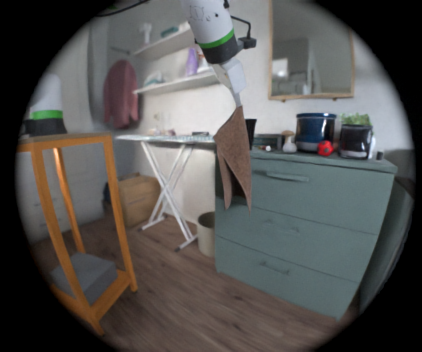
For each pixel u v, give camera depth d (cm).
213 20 35.8
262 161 76.6
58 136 49.5
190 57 124.7
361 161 57.5
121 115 176.1
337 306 69.2
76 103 140.5
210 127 139.1
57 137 49.1
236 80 50.8
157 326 74.9
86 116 149.2
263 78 108.6
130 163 216.7
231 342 68.5
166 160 177.0
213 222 145.1
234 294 94.6
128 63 159.8
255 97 114.3
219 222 97.9
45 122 54.5
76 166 149.3
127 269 87.9
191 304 88.1
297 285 78.9
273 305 86.6
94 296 69.8
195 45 130.3
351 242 62.4
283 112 106.7
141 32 140.7
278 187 75.0
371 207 56.5
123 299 88.2
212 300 90.8
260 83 110.4
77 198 152.7
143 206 170.2
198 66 133.1
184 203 175.5
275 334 71.0
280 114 107.9
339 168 60.5
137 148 201.3
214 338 70.4
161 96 162.3
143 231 157.2
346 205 61.4
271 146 90.8
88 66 187.2
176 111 155.6
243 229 89.8
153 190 177.7
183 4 33.3
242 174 67.9
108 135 70.9
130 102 171.5
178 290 96.9
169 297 91.9
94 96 201.4
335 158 62.9
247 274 94.6
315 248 71.0
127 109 168.5
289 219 75.2
